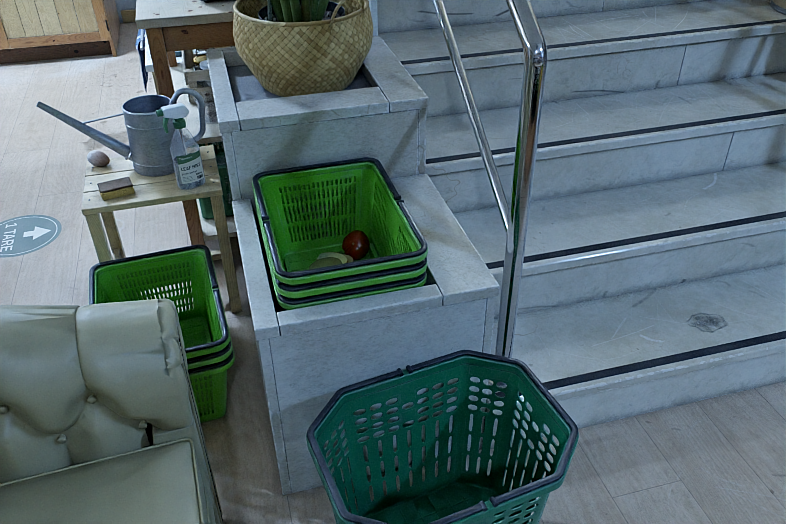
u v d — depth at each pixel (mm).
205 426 1933
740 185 2248
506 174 2097
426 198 1847
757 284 2132
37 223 2760
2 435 1243
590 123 2205
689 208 2140
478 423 1669
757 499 1739
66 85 3881
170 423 1324
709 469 1810
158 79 2154
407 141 1885
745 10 2520
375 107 1801
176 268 2099
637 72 2366
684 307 2047
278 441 1640
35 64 4136
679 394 1953
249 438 1898
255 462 1835
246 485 1778
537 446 1539
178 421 1324
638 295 2092
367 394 1521
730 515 1703
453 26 2407
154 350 1267
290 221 1871
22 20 3986
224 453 1859
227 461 1838
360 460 1604
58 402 1221
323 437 1446
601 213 2120
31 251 2608
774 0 2526
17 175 3071
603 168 2183
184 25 2103
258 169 1814
